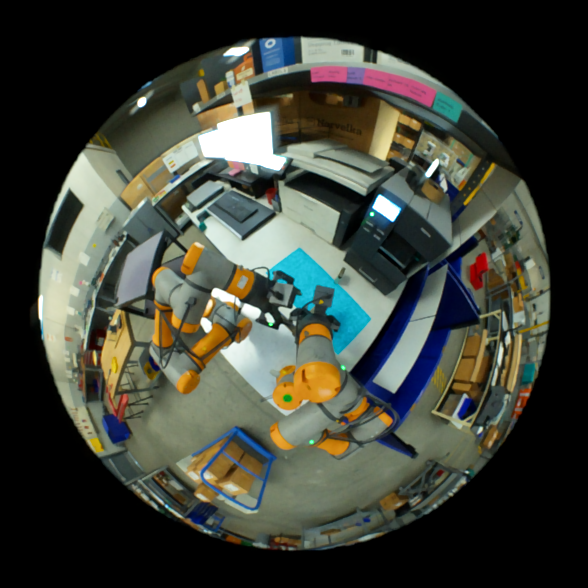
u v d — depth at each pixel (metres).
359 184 0.396
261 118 0.343
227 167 0.938
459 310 0.701
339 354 0.577
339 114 0.392
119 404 0.604
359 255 0.592
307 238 0.767
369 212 0.377
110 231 0.942
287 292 0.261
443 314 0.897
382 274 0.560
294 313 0.360
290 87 0.273
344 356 0.573
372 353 0.691
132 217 1.067
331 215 0.561
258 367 0.556
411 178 0.283
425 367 0.888
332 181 0.590
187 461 0.697
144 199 1.184
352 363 0.560
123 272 0.685
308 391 0.155
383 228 0.380
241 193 0.956
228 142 0.581
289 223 0.809
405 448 0.385
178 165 1.328
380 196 0.308
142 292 0.598
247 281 0.271
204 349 0.328
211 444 0.907
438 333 0.996
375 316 0.619
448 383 1.058
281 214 0.838
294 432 0.166
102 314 1.284
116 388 0.483
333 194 0.550
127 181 1.314
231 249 0.770
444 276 0.465
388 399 1.019
